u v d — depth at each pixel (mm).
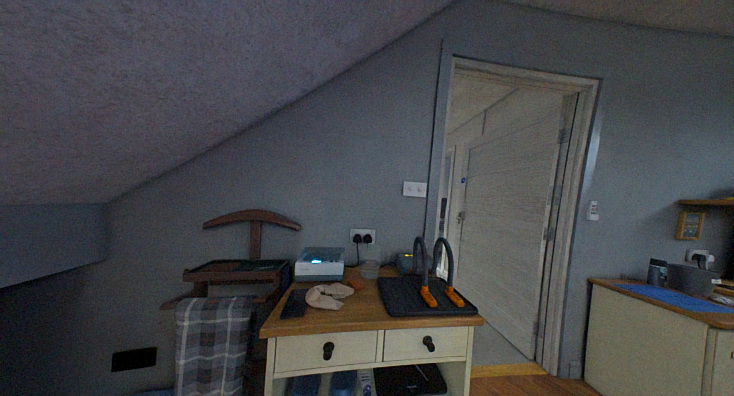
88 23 360
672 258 1261
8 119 423
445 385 678
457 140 2427
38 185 573
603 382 1120
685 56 1141
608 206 1159
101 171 628
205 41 463
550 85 1066
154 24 398
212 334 591
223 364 610
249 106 713
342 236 919
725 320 842
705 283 1068
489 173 1700
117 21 372
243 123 775
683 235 1245
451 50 916
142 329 820
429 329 573
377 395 629
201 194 809
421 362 580
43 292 764
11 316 758
